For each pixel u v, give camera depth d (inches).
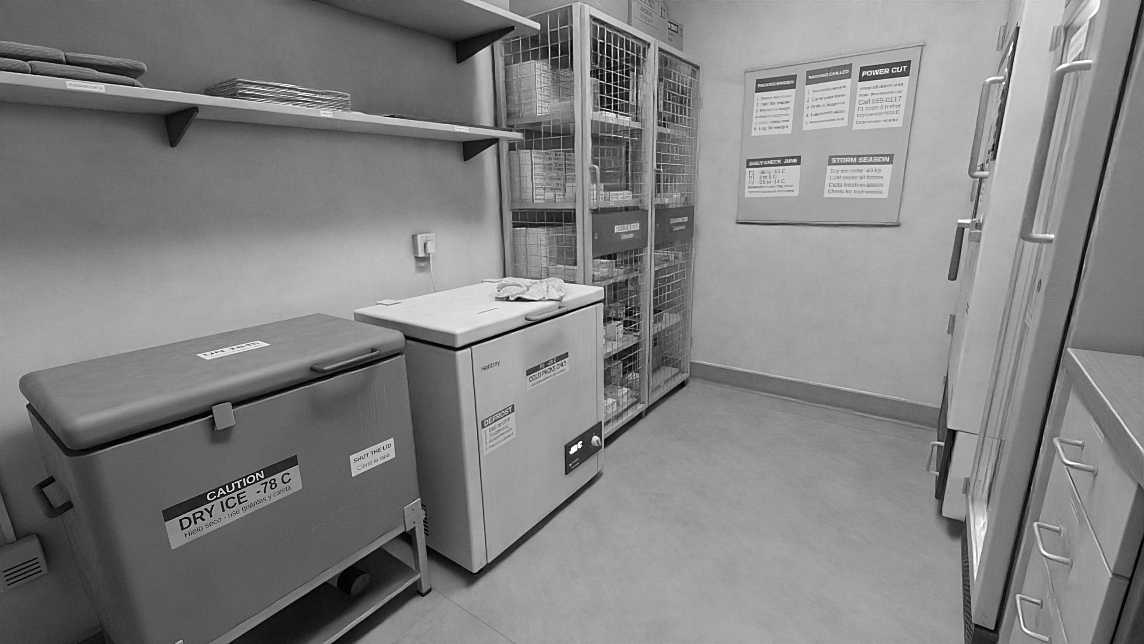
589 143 78.93
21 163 44.04
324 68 63.77
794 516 76.09
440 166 80.24
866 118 97.28
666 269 129.73
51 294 46.60
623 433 103.31
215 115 51.96
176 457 38.90
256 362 45.02
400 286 77.12
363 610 56.10
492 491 63.72
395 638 56.60
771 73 105.31
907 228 97.60
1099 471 29.37
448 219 82.93
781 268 112.97
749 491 82.61
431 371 59.15
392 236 74.86
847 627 56.74
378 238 73.03
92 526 36.00
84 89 39.66
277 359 45.73
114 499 36.15
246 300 59.98
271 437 44.52
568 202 83.97
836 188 102.81
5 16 42.23
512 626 57.83
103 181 48.46
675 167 122.46
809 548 69.28
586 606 60.40
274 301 62.56
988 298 61.88
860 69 96.18
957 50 87.83
